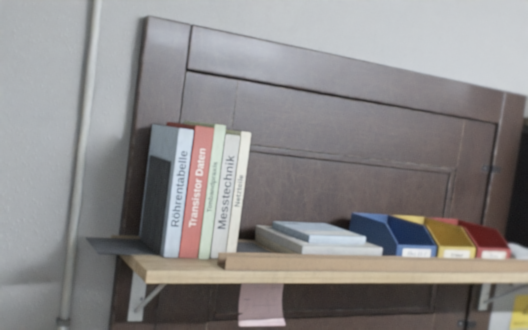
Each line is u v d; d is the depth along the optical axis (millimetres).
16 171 1030
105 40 1070
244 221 1233
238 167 995
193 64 1120
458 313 1536
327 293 1352
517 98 1521
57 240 1075
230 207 998
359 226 1269
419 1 1376
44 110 1038
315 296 1338
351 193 1347
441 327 1514
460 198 1488
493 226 1540
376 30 1332
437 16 1406
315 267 1004
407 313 1464
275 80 1202
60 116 1051
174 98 1112
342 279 1027
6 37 996
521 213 1532
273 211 1261
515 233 1546
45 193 1056
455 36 1438
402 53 1373
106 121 1088
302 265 992
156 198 1007
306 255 1030
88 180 1087
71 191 1076
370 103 1328
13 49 1003
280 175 1258
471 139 1480
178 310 1180
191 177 960
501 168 1526
